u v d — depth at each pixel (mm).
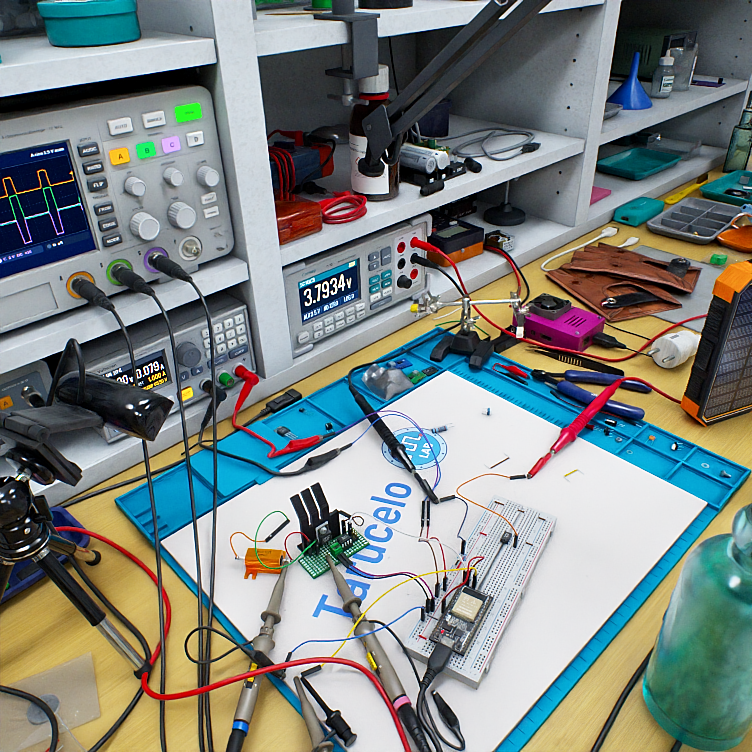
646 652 453
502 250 956
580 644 452
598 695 429
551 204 1060
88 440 631
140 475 615
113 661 460
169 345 624
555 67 962
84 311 561
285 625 471
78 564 533
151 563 532
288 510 566
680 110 1152
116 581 518
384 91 718
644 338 800
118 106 511
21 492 396
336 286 753
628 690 428
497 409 677
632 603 483
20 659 463
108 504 589
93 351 599
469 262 946
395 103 593
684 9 1342
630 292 892
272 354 702
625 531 535
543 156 915
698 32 1340
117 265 562
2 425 401
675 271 911
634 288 897
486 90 1063
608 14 885
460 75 507
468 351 762
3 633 481
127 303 571
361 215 727
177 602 499
